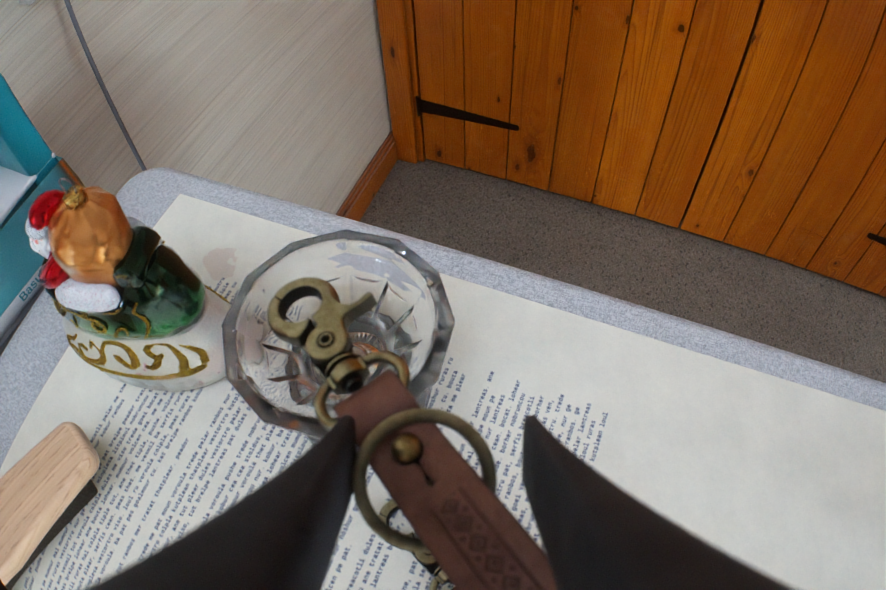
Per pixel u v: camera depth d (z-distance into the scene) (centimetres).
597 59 118.6
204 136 88.4
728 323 133.4
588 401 30.3
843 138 107.2
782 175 121.7
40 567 24.7
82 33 58.6
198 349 27.9
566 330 32.7
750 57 103.5
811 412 29.3
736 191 130.9
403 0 123.0
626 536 8.1
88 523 26.5
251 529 8.2
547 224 151.0
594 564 8.0
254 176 105.3
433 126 152.3
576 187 150.7
